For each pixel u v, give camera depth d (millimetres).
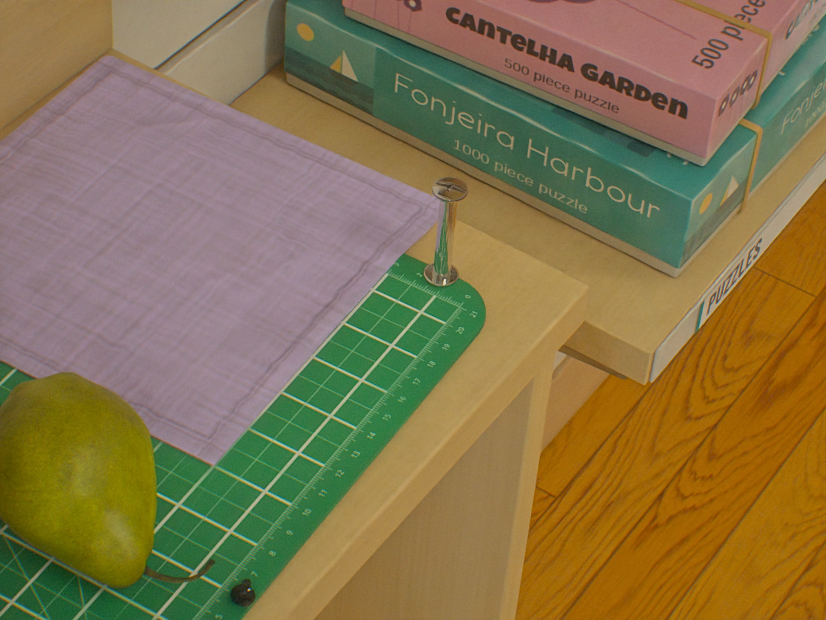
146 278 1001
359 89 1273
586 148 1197
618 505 2067
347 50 1261
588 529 2042
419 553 1187
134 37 1174
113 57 1121
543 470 2091
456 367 984
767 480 2107
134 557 854
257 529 902
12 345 963
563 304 1020
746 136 1215
